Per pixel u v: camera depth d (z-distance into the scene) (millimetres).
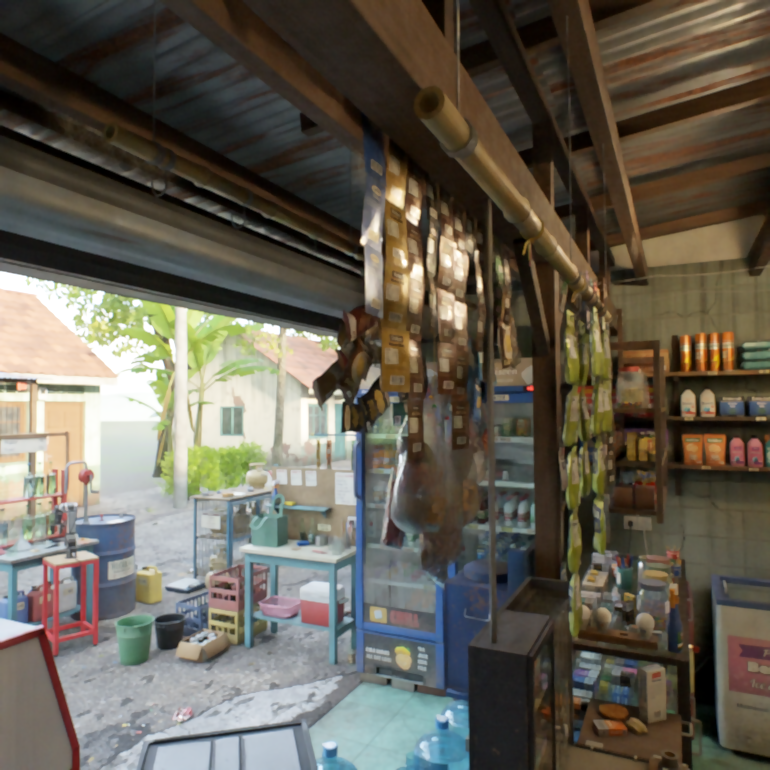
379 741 3528
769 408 3616
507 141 1412
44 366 11103
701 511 3969
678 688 2041
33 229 1829
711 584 3933
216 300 2753
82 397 12211
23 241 2000
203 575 6788
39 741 1539
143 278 2378
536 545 2042
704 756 3355
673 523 4038
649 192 3075
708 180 2961
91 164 2322
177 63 1821
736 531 3881
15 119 2024
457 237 1498
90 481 5670
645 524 4052
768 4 1861
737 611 3332
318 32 794
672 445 4054
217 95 2021
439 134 569
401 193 1205
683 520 4013
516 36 1651
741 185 3424
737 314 3913
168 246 2213
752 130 2712
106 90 1931
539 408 2050
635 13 1647
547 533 2027
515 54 1686
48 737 1561
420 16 934
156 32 1682
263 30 1439
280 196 2521
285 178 2705
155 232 2149
